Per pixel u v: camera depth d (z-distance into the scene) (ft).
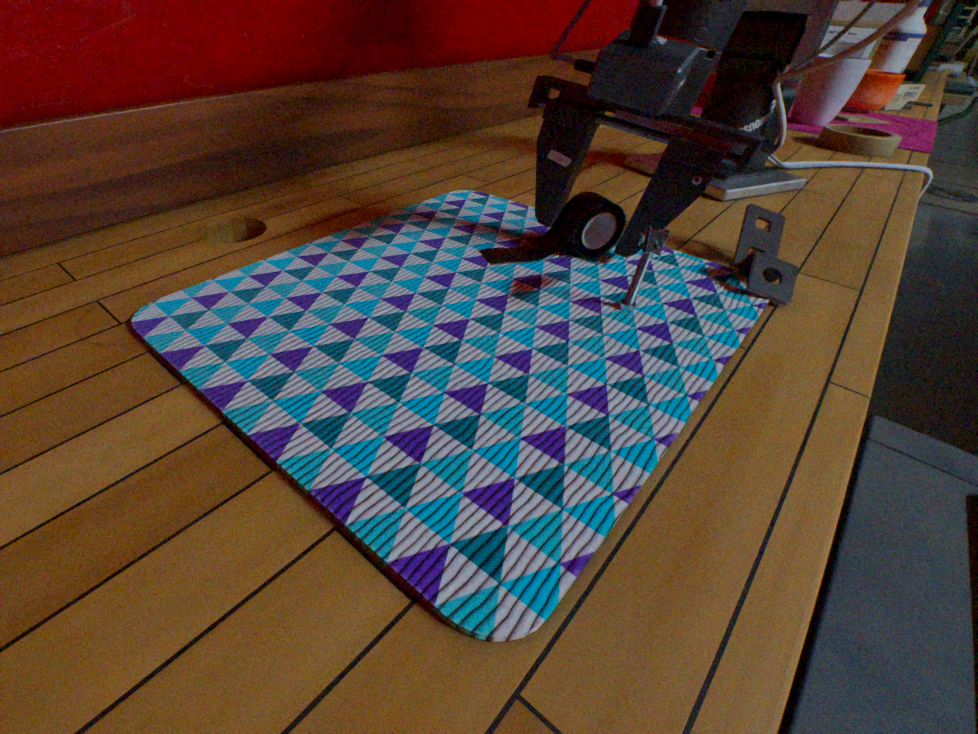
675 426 0.757
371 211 1.511
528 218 1.438
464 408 0.787
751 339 0.976
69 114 1.272
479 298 1.063
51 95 1.225
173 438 0.751
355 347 0.917
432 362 0.882
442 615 0.532
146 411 0.798
